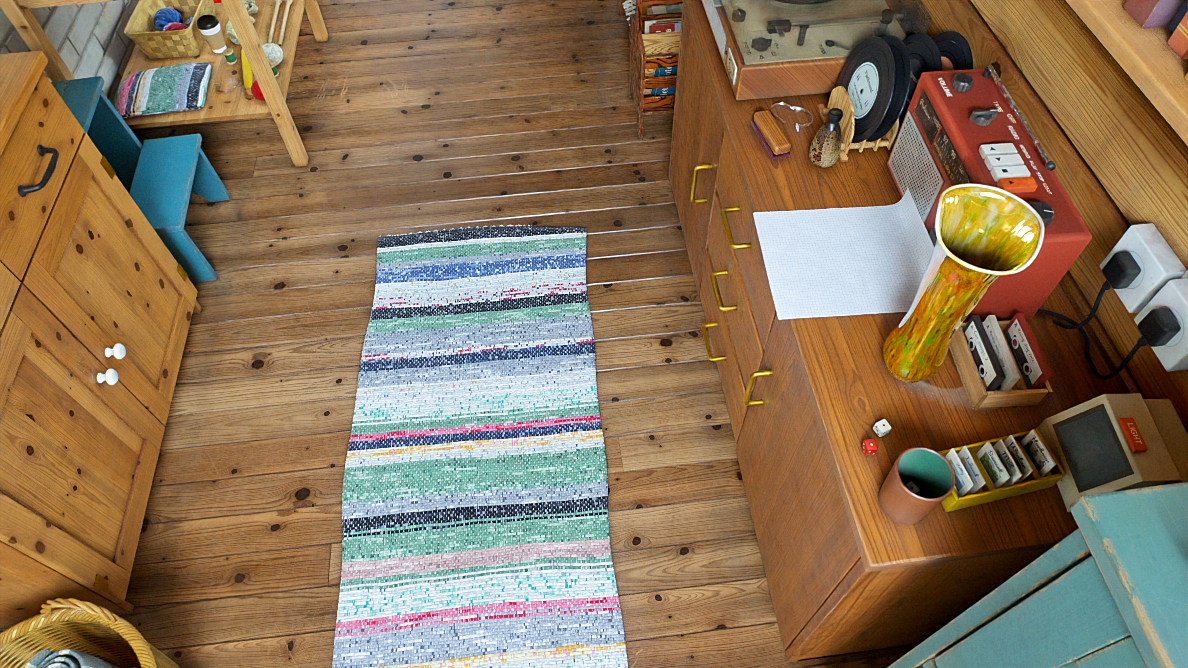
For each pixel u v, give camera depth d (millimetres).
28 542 1288
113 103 2304
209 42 2402
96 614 1287
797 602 1272
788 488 1259
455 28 2825
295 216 2273
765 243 1206
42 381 1379
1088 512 550
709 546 1675
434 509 1727
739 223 1402
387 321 2036
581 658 1538
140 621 1592
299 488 1765
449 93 2602
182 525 1715
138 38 2351
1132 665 530
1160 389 999
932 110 1122
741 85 1366
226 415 1880
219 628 1583
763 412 1369
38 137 1422
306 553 1675
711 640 1561
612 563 1651
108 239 1637
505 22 2843
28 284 1356
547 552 1667
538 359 1960
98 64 2354
